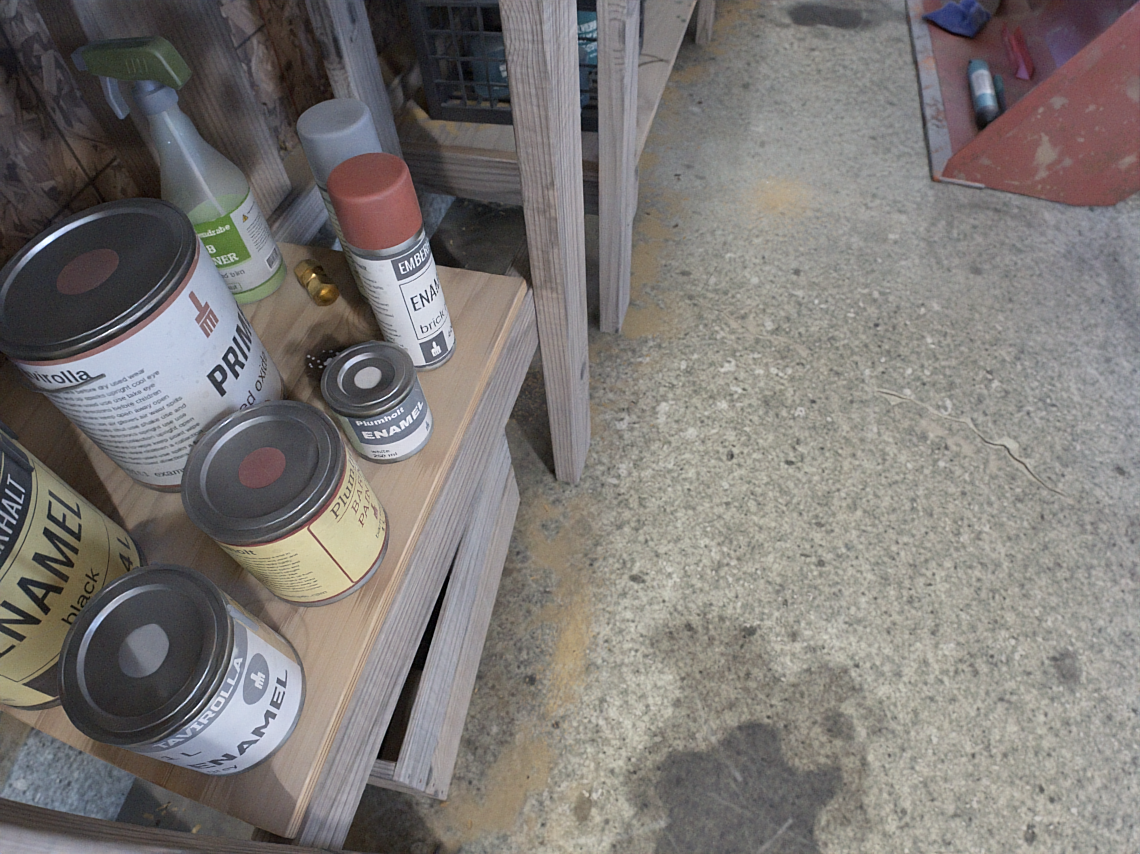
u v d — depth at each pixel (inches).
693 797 31.91
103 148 29.33
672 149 62.64
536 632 36.89
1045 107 50.77
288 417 18.32
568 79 22.59
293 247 29.89
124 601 15.46
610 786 32.33
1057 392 45.21
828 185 58.97
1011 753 32.17
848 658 35.50
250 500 17.01
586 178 43.10
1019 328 48.72
